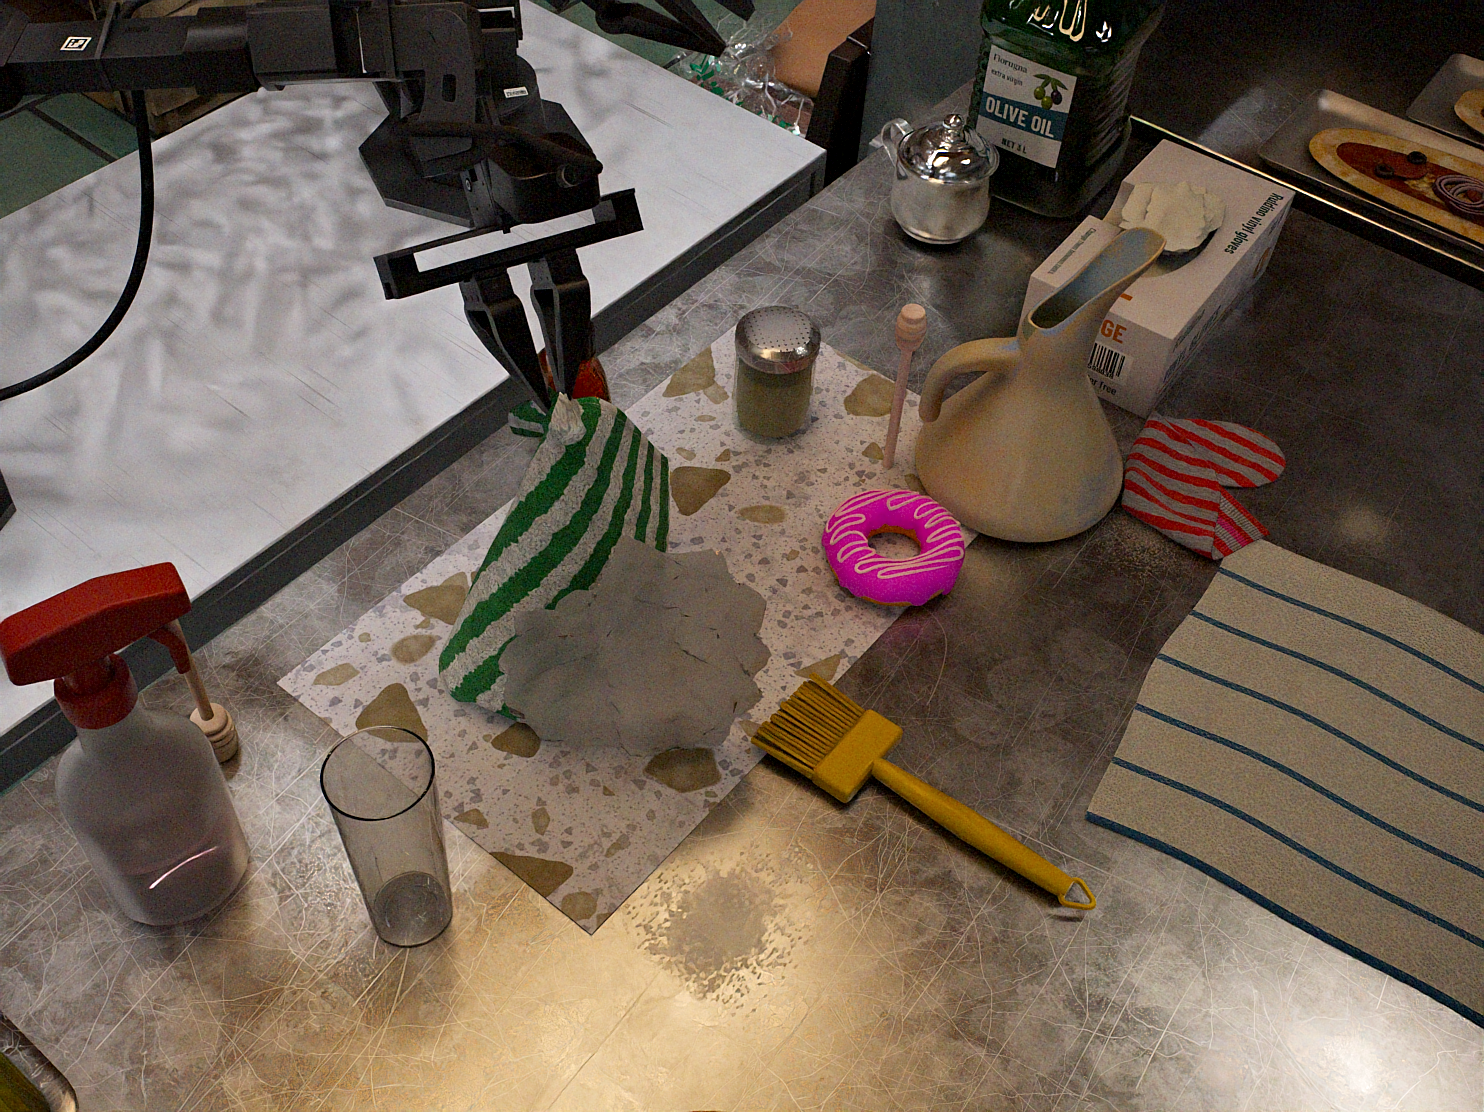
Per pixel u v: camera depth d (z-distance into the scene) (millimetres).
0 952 893
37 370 1235
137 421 1202
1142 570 1127
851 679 1050
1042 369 1073
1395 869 970
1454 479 1204
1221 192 1298
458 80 819
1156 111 1529
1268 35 1634
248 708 1013
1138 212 1248
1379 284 1362
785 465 1180
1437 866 973
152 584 763
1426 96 1549
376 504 1206
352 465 1181
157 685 1021
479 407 1245
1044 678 1058
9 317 1275
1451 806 1003
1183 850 971
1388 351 1302
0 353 1246
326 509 1156
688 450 1186
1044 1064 876
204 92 835
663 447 1187
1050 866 941
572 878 939
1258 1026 897
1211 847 974
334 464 1181
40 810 956
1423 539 1160
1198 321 1219
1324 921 943
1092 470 1119
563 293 860
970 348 1089
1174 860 968
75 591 753
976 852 965
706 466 1175
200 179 1410
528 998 889
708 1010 889
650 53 3244
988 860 962
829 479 1172
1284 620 1100
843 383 1244
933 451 1152
